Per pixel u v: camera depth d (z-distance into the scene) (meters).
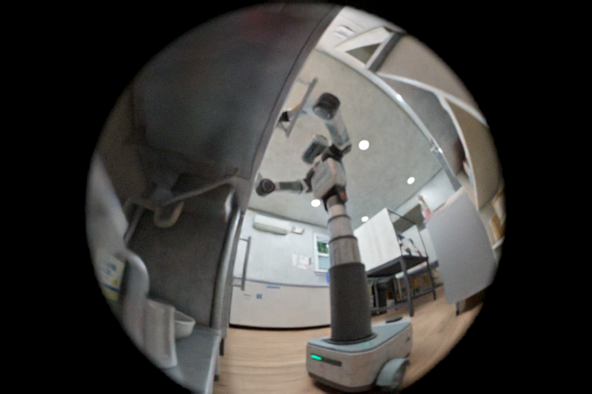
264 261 2.846
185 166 0.486
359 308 0.404
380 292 2.502
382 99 1.430
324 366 0.290
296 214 3.585
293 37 0.130
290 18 0.093
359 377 0.189
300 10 0.108
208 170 0.513
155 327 0.077
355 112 1.665
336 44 0.621
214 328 0.357
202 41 0.103
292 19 0.096
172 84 0.161
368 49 0.883
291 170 2.549
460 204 0.647
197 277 0.482
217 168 0.508
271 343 0.945
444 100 0.138
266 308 1.670
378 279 3.681
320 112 0.508
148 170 0.470
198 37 0.091
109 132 0.154
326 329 1.684
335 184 0.764
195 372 0.075
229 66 0.167
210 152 0.324
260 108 0.248
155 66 0.100
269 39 0.131
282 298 1.838
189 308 0.393
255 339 1.022
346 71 1.209
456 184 1.155
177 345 0.132
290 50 0.153
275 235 3.298
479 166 0.219
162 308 0.101
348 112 1.679
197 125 0.260
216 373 0.237
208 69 0.162
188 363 0.090
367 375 0.186
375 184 2.737
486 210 0.361
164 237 0.492
